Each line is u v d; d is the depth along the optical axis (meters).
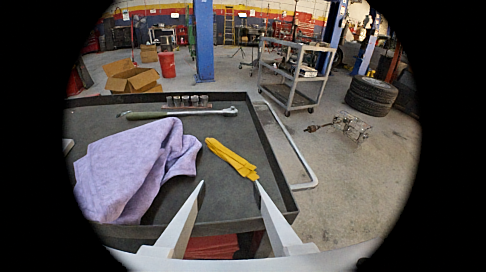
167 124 0.295
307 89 3.050
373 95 2.137
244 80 3.263
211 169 0.294
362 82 2.222
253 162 0.315
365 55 3.938
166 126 0.291
